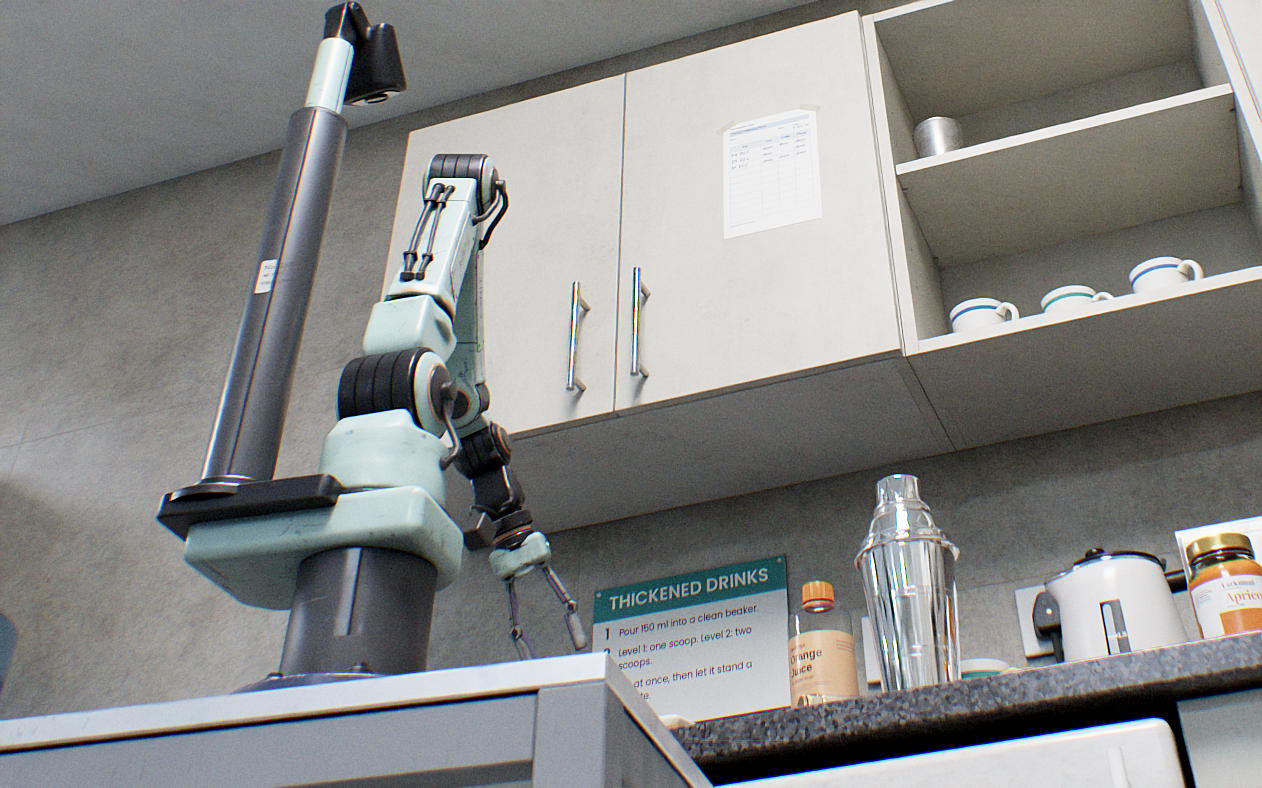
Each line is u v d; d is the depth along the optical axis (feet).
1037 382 5.724
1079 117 7.100
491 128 7.023
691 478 6.227
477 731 2.299
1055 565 5.732
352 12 4.274
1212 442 5.852
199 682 6.708
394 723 2.327
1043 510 5.899
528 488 6.190
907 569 4.024
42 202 9.431
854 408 5.794
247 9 8.113
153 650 6.915
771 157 6.278
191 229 8.916
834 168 6.118
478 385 4.270
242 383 3.333
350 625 2.946
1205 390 5.891
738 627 5.982
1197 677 3.409
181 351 8.223
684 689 5.883
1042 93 7.251
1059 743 3.436
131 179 9.301
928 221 6.425
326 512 3.090
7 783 2.349
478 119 7.100
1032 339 5.432
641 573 6.319
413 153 7.094
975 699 3.543
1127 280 6.405
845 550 6.072
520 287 6.267
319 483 3.080
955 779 3.460
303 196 3.733
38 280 9.086
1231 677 3.421
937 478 6.149
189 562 3.079
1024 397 5.824
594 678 2.324
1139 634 4.606
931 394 5.742
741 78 6.671
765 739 3.649
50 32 8.149
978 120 7.303
